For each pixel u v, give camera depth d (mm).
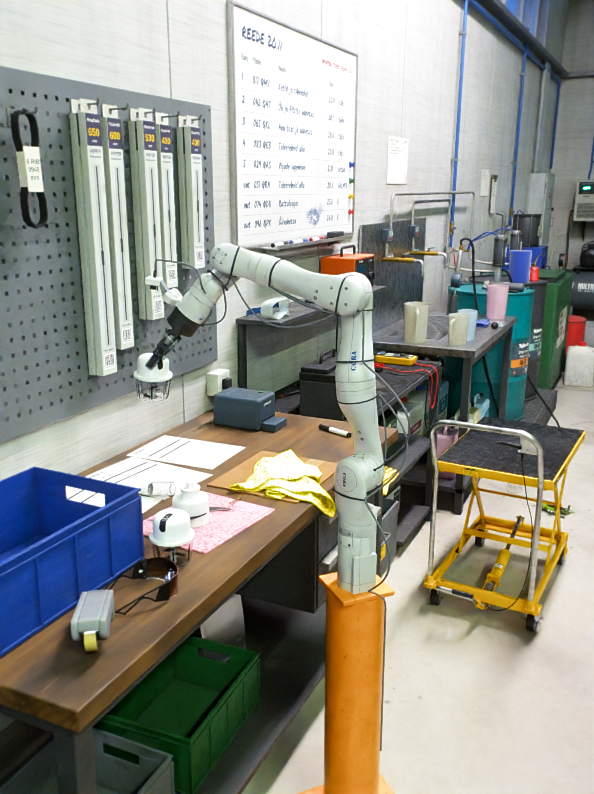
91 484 1666
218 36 2568
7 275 1834
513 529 3493
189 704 2272
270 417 2601
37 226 1829
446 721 2512
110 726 1989
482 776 2284
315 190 3370
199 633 2420
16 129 1753
